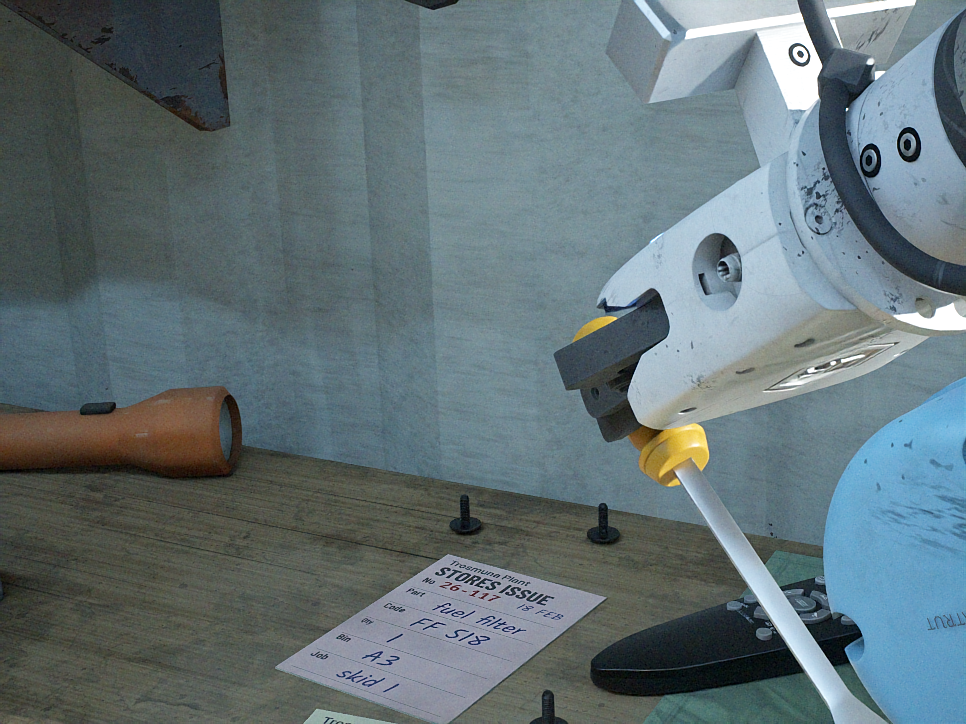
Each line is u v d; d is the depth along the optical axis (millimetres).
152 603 868
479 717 745
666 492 989
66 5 869
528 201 933
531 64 906
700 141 908
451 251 968
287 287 1079
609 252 942
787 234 409
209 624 842
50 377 1212
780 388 478
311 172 1040
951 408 229
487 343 977
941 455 228
